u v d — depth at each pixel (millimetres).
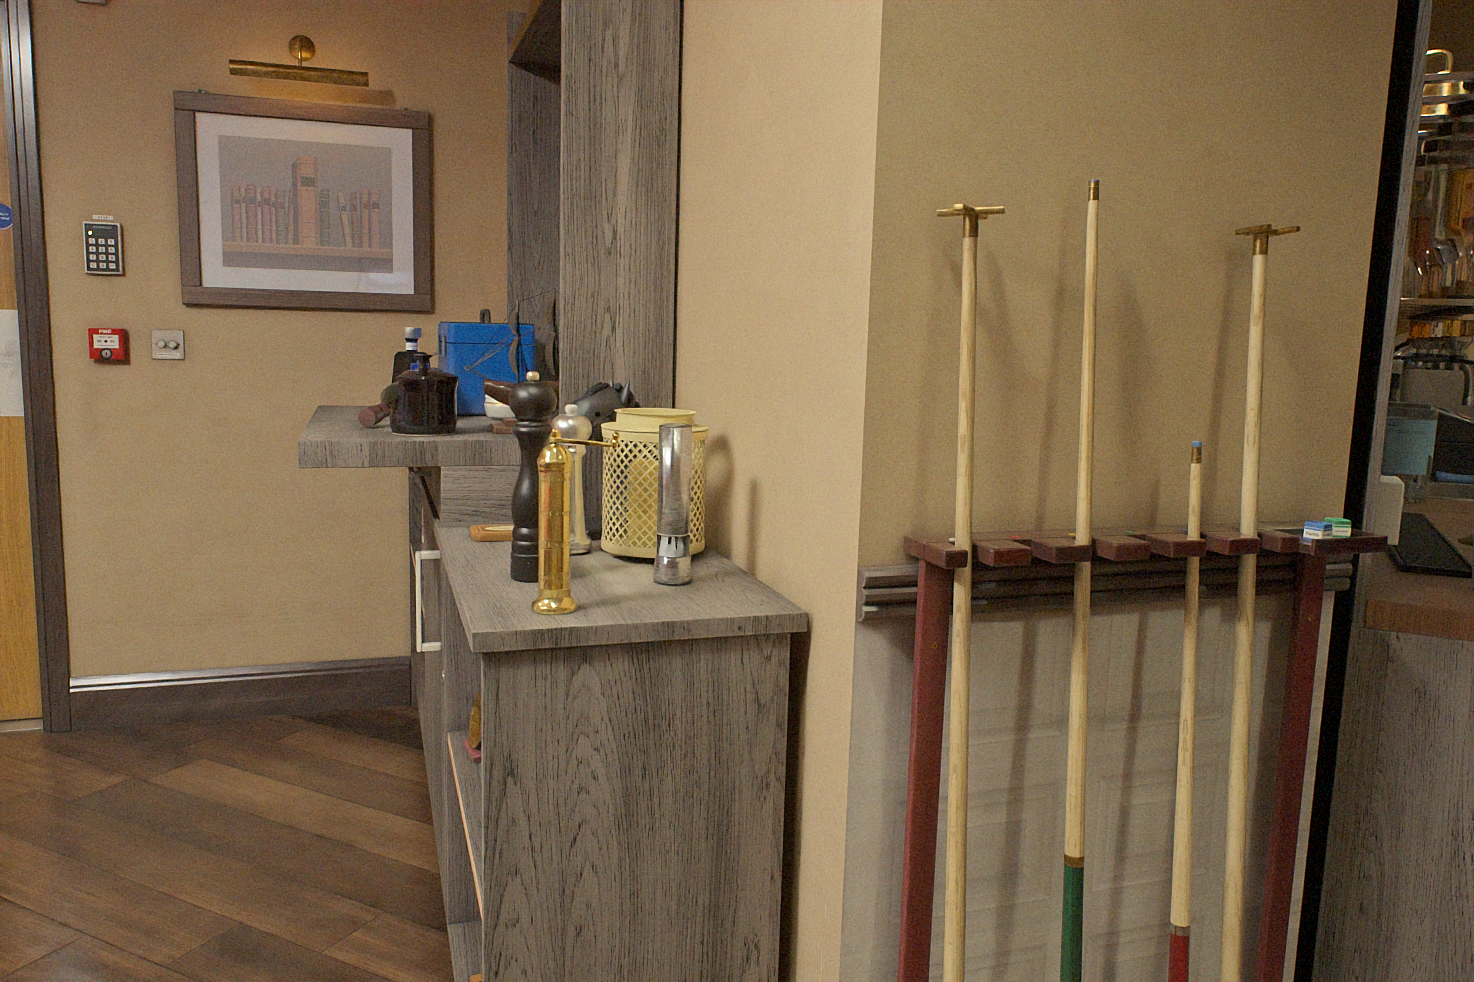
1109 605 1317
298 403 3338
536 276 2536
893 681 1251
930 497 1233
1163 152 1266
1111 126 1240
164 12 3083
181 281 3167
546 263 2539
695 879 1342
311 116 3213
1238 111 1291
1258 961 1453
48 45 3007
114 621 3261
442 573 1881
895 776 1270
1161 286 1291
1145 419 1311
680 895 1339
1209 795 1425
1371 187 1370
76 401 3149
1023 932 1360
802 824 1385
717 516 1702
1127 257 1271
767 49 1457
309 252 3277
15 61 2976
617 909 1315
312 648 3451
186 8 3098
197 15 3109
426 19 3300
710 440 1730
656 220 1861
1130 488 1318
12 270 3143
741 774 1342
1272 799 1461
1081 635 1235
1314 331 1373
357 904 2330
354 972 2087
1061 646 1318
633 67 1814
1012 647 1296
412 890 2393
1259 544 1271
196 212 3153
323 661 3463
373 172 3302
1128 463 1312
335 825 2690
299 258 3270
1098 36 1218
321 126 3238
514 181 2491
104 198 3100
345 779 2960
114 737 3208
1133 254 1273
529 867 1272
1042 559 1206
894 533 1225
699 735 1317
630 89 1817
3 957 2104
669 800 1317
